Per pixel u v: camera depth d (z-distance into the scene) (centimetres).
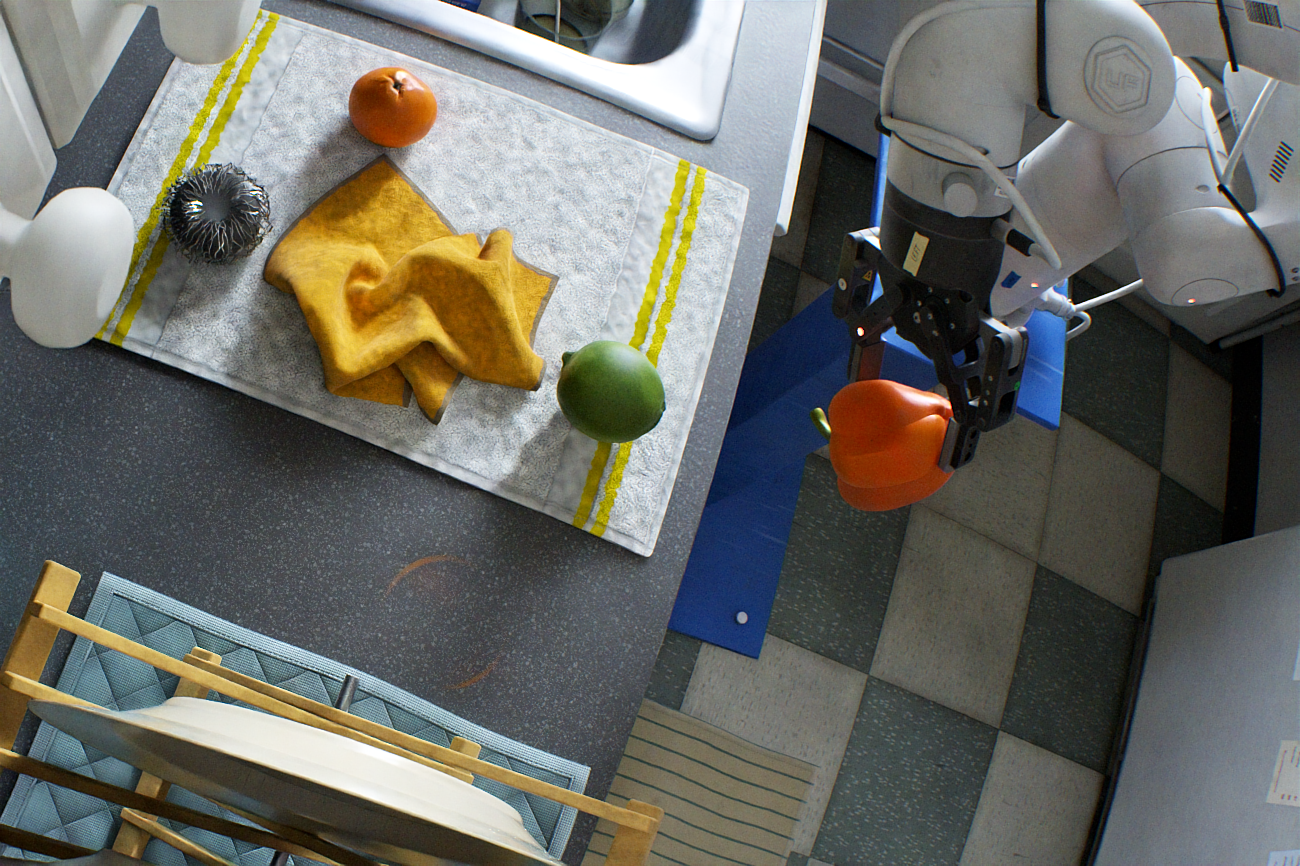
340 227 73.1
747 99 75.9
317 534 70.2
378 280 71.8
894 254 51.4
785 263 170.1
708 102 75.4
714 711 157.3
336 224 73.2
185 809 54.1
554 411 71.1
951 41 41.7
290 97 75.3
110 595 69.1
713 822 153.8
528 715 68.1
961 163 45.4
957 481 163.2
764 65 76.5
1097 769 153.6
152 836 66.6
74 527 70.4
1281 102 40.9
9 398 72.0
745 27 77.2
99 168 74.9
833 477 163.5
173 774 54.9
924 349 54.7
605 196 73.8
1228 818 110.0
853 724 156.6
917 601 159.7
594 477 70.3
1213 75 103.4
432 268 69.6
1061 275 66.5
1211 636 128.5
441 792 38.2
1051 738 154.9
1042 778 153.7
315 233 73.1
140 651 51.3
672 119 75.1
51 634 49.7
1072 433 164.6
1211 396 165.9
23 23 22.3
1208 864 110.7
